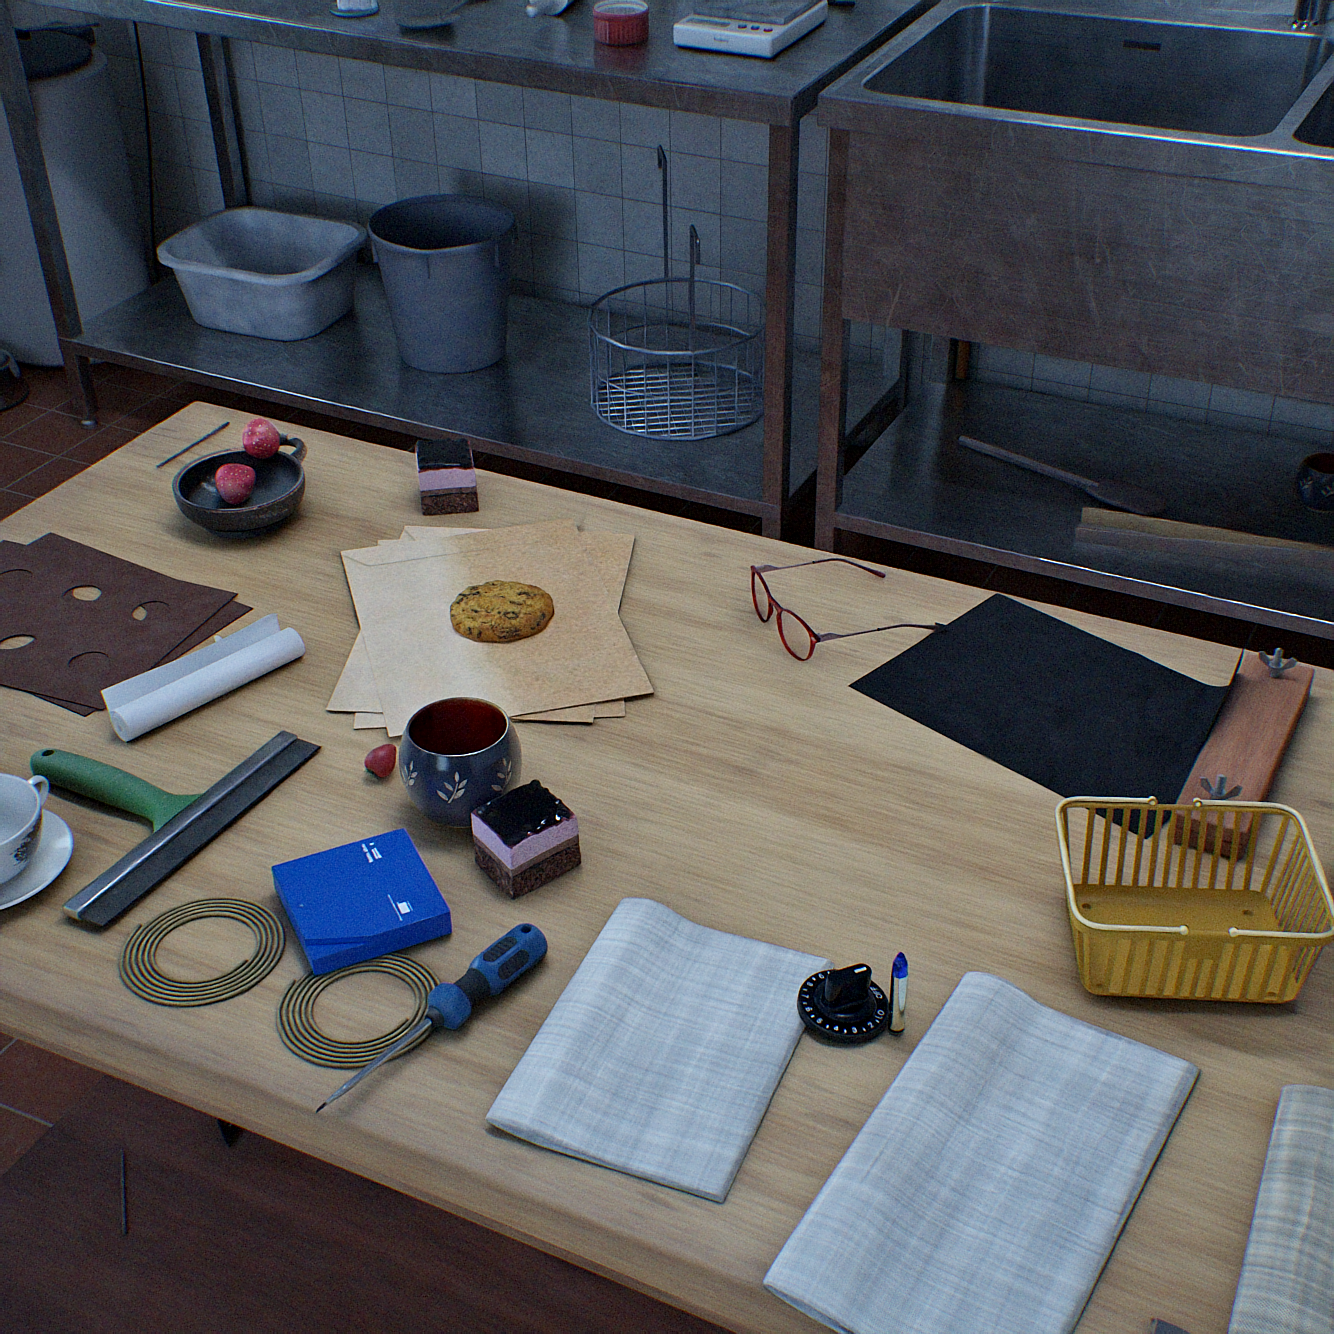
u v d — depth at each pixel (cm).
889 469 333.9
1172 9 311.4
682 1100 123.8
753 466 335.7
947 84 319.7
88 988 134.4
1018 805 149.5
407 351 369.1
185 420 206.7
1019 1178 118.3
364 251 416.8
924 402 355.1
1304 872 132.2
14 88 355.2
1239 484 326.9
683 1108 123.2
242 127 414.8
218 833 148.2
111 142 399.6
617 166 376.7
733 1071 125.8
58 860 143.9
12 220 395.2
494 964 131.2
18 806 146.1
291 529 187.1
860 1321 109.7
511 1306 188.8
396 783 153.0
